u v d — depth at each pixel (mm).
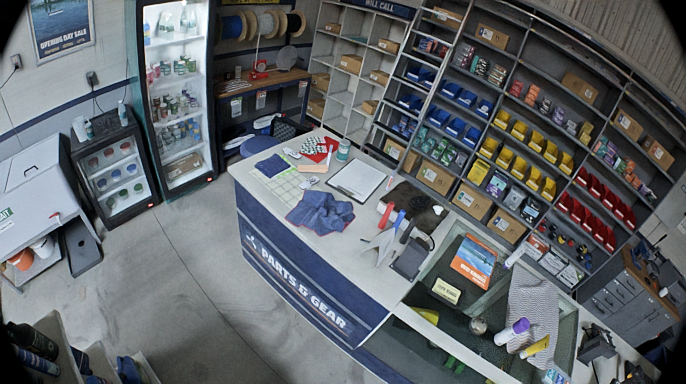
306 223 1129
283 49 2560
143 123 1639
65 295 1167
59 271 1266
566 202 2088
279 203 1207
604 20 1238
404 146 3011
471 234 1360
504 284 1328
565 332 988
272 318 1675
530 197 2315
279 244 1346
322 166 1431
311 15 2869
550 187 2268
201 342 1396
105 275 1454
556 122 1796
